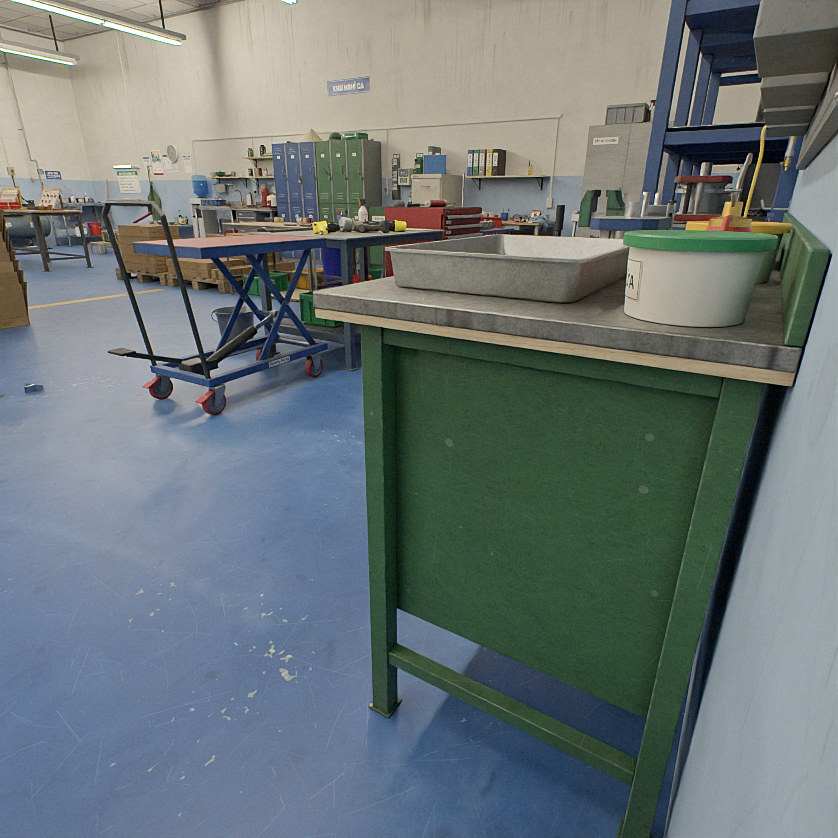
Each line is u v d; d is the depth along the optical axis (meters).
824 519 0.273
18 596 1.480
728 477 0.642
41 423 2.598
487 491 0.879
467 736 1.104
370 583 1.040
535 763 1.053
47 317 4.842
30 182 11.077
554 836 0.934
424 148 7.816
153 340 4.113
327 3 7.889
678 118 2.887
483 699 0.987
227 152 9.756
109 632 1.359
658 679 0.778
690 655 0.740
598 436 0.752
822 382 0.377
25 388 2.985
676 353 0.582
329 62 8.165
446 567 0.979
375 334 0.845
